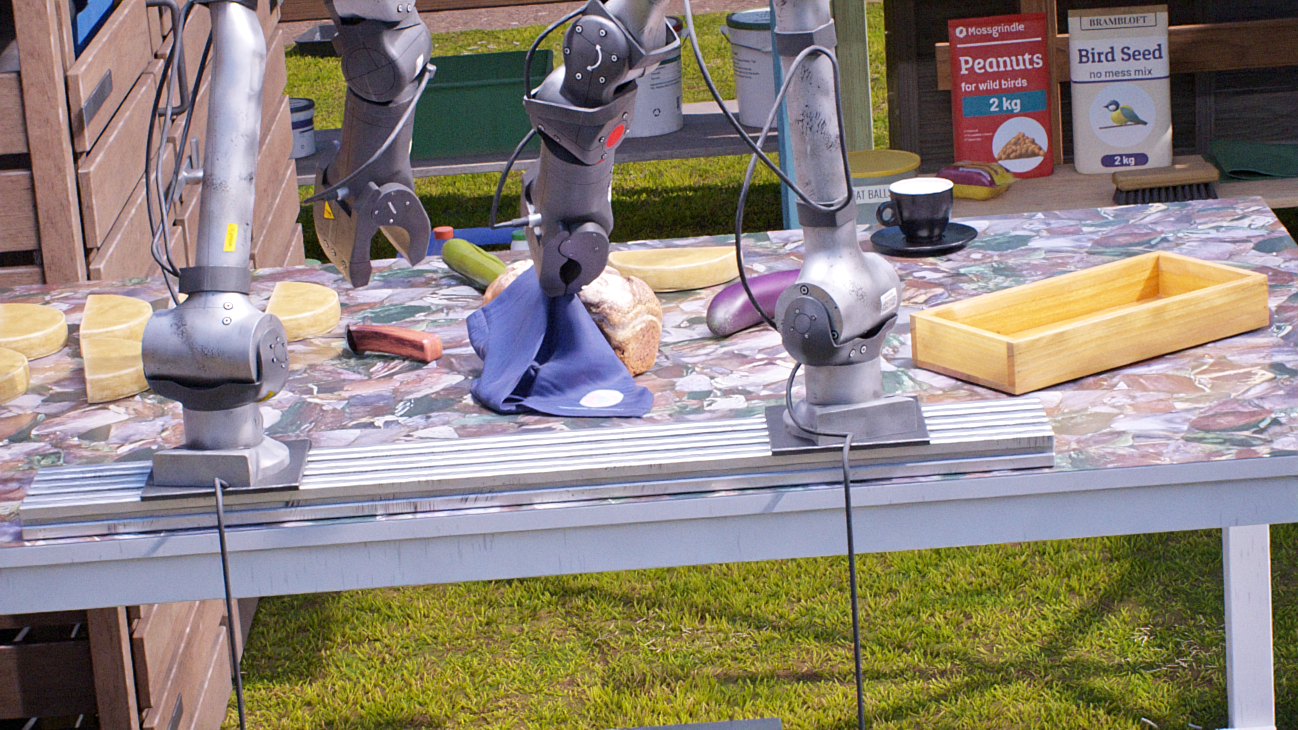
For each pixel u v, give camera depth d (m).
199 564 3.145
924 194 3.851
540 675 5.091
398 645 5.241
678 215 7.652
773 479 3.132
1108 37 6.810
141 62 4.577
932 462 3.130
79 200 4.183
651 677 5.024
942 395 3.361
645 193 7.875
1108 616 5.173
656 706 4.921
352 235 3.492
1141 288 3.585
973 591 5.314
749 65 7.430
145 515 3.140
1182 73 7.222
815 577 5.422
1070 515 3.140
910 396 3.236
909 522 3.141
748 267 3.866
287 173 6.132
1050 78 7.223
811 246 3.122
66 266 4.128
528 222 3.339
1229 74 7.507
